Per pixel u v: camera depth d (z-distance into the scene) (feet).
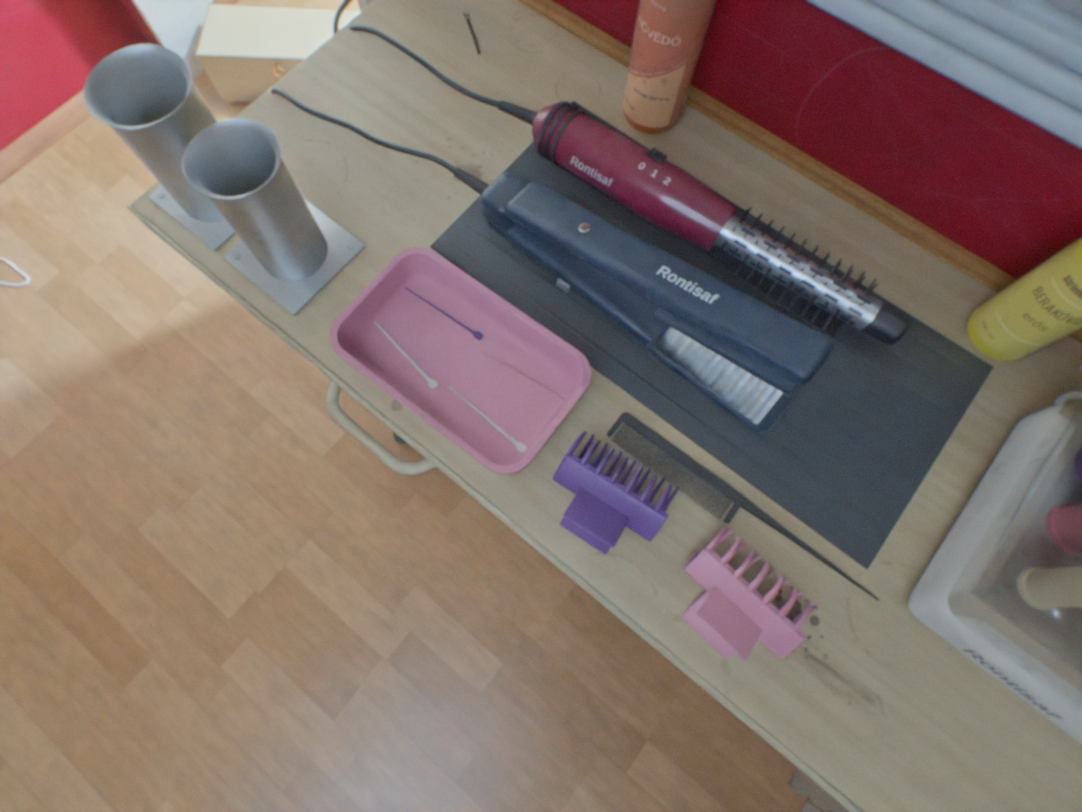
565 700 3.711
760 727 1.318
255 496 4.089
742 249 1.562
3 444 4.195
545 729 3.662
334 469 4.148
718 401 1.470
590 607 3.877
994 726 1.318
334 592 3.901
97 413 4.266
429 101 1.834
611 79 1.863
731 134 1.800
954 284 1.648
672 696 3.720
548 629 3.836
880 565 1.420
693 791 3.566
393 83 1.855
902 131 1.554
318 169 1.757
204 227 1.684
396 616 3.857
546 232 1.468
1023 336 1.460
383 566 3.951
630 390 1.543
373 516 4.050
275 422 4.249
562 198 1.499
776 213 1.716
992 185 1.513
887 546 1.434
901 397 1.539
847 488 1.467
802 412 1.526
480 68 1.874
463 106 1.829
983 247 1.651
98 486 4.108
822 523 1.441
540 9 1.951
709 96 1.846
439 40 1.908
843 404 1.533
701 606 1.286
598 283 1.567
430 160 1.718
